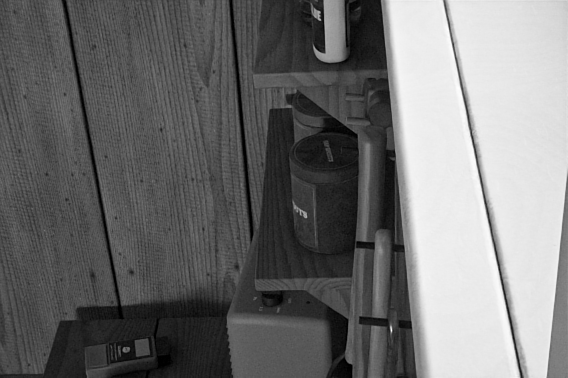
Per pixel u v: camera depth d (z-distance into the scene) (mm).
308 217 1462
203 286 2101
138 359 1949
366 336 1076
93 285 2111
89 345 2029
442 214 597
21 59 1847
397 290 1344
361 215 998
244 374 1733
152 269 2083
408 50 758
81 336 2051
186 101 1879
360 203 994
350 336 1257
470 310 530
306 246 1494
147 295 2119
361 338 1079
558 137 654
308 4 1352
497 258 569
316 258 1479
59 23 1808
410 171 633
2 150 1948
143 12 1790
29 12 1799
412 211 601
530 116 676
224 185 1972
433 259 565
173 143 1926
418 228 587
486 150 647
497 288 543
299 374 1712
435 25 787
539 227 582
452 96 702
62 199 2002
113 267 2099
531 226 583
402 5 818
